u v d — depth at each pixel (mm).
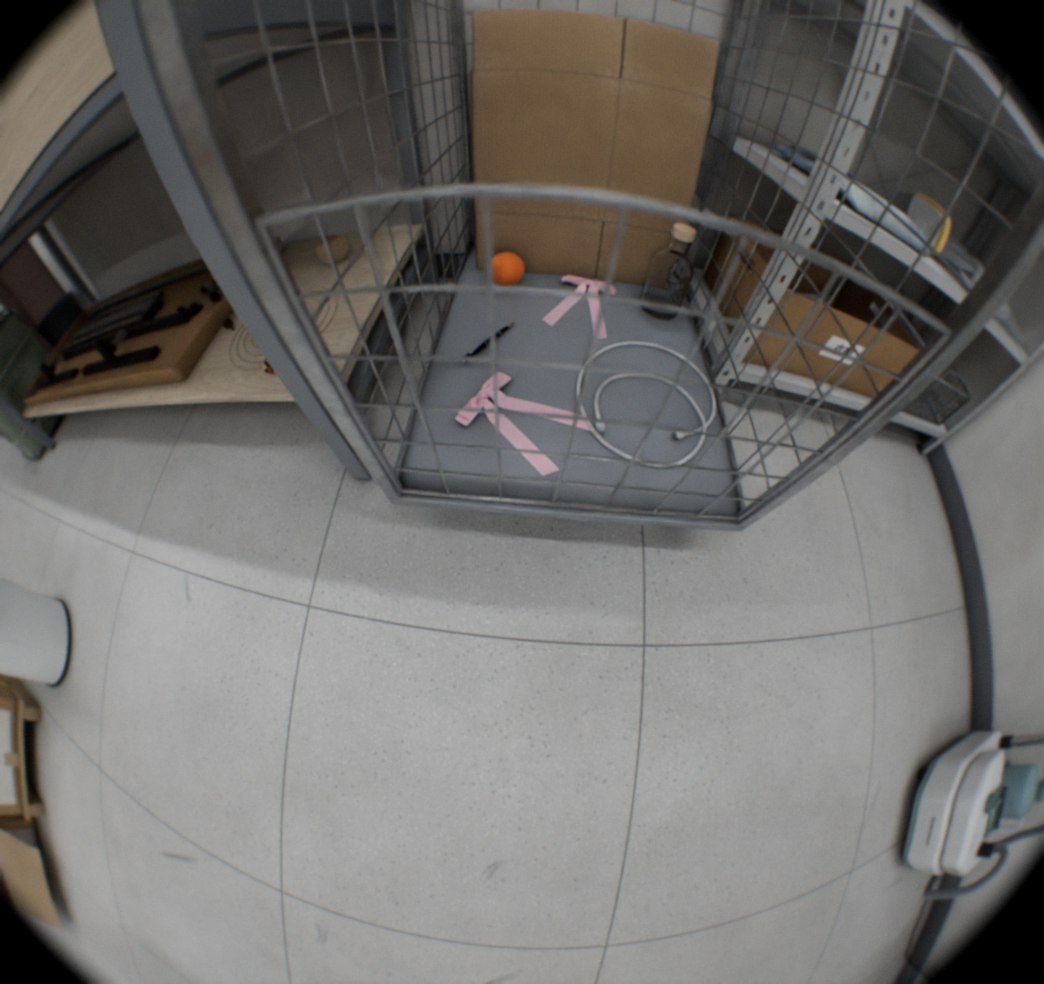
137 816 326
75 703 414
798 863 320
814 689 489
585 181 584
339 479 698
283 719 491
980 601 443
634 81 394
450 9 301
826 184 279
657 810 425
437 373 624
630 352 649
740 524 485
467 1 307
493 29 333
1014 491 363
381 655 552
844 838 319
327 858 377
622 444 556
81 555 598
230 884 306
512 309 704
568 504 499
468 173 657
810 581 587
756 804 405
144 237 717
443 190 151
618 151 520
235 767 436
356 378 614
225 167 116
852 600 559
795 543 625
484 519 659
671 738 482
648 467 538
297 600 588
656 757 469
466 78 451
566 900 354
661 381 617
